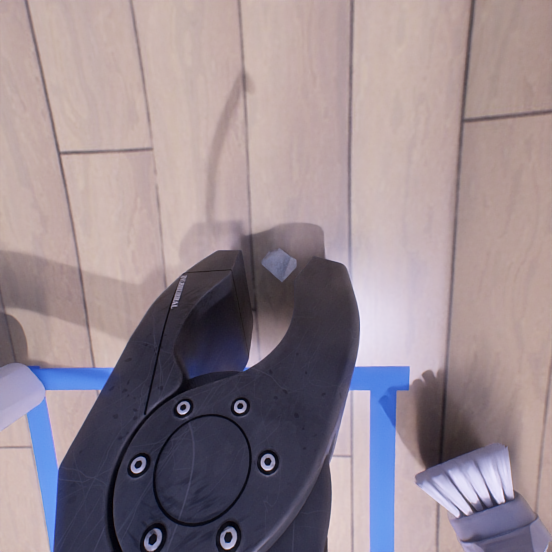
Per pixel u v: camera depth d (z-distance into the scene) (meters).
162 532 0.066
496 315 0.190
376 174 0.182
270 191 0.189
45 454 0.243
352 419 0.212
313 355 0.096
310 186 0.186
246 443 0.078
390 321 0.197
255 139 0.184
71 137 0.195
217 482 0.072
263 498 0.070
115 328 0.217
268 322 0.205
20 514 0.256
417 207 0.183
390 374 0.203
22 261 0.214
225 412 0.084
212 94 0.182
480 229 0.182
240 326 0.158
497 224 0.180
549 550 0.216
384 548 0.229
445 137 0.174
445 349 0.197
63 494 0.072
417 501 0.219
